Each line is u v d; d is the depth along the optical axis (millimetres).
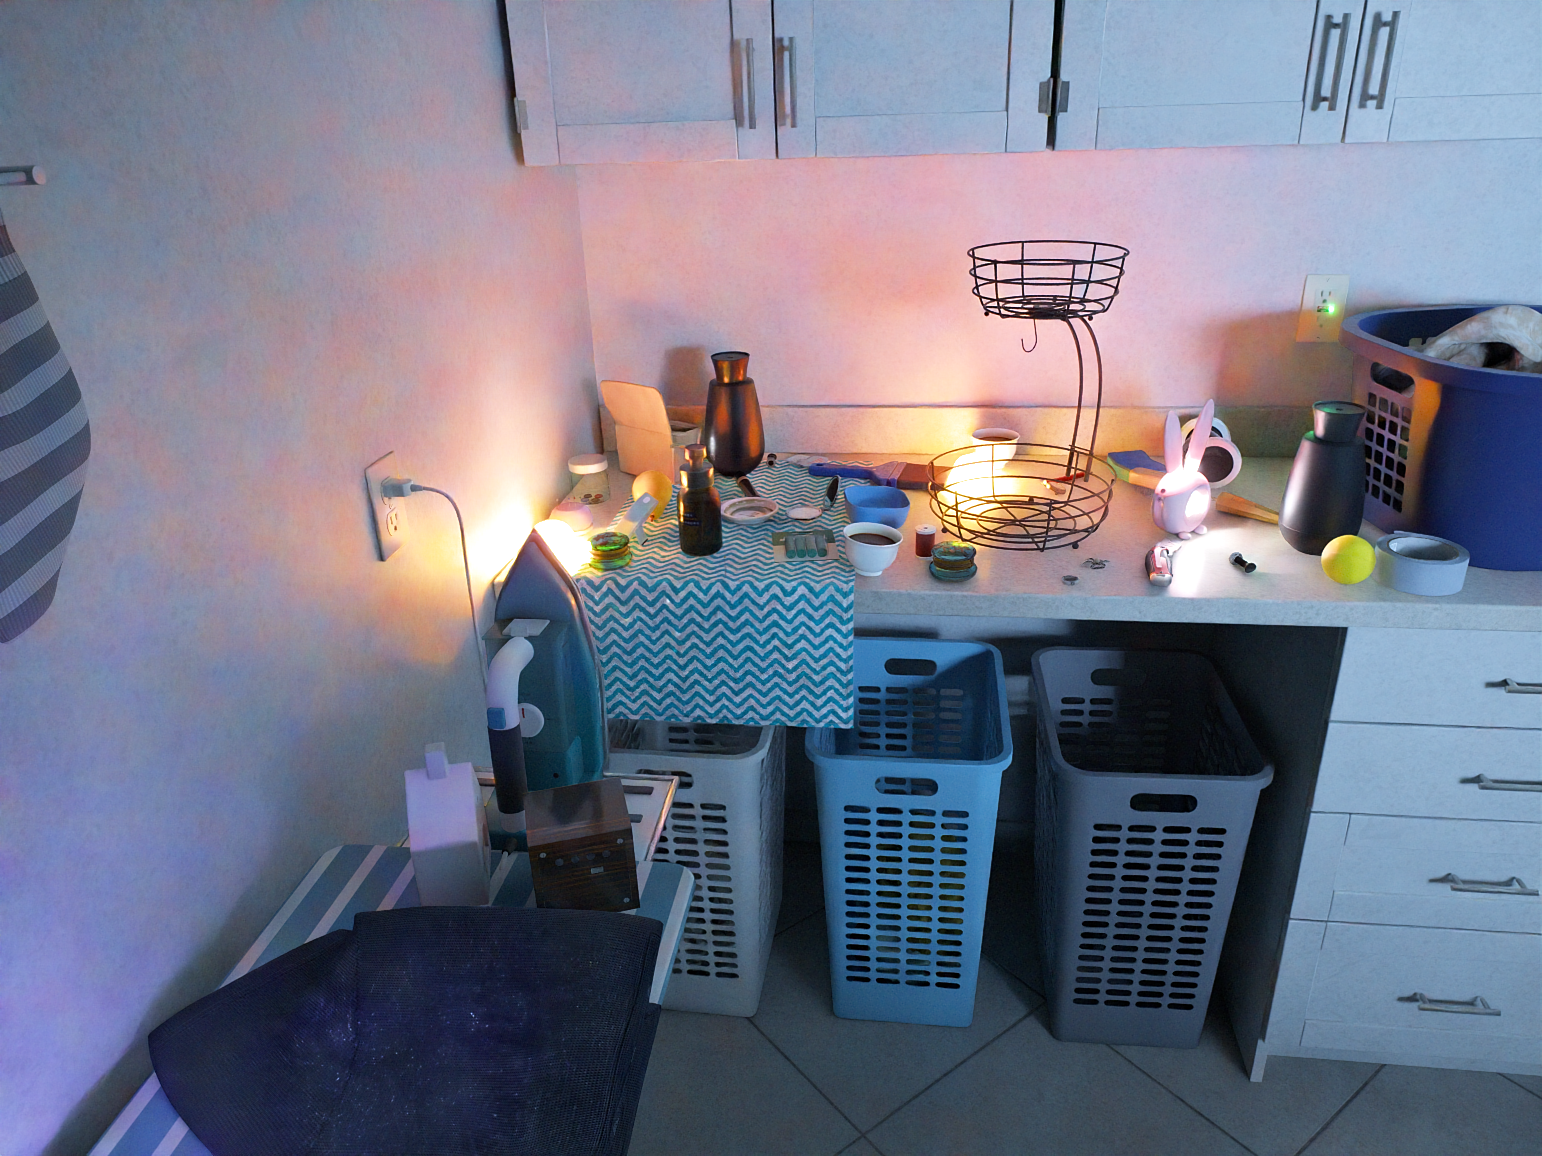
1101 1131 1781
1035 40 1493
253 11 1019
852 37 1527
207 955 985
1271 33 1459
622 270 2015
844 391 2053
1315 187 1809
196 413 953
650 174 1939
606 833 964
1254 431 1966
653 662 1617
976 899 1844
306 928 995
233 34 991
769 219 1944
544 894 973
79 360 820
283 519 1086
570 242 1936
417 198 1354
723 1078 1900
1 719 758
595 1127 761
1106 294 1921
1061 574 1557
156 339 901
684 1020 2020
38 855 792
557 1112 767
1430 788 1566
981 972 2103
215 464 980
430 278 1395
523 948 866
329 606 1175
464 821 990
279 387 1074
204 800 976
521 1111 767
